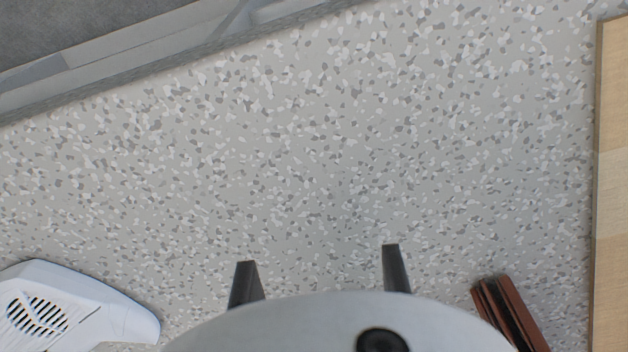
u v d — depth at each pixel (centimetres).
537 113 17.6
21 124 17.6
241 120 17.6
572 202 19.9
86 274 21.7
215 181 19.0
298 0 56.9
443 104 17.3
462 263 21.7
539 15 15.6
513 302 20.5
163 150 18.2
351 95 17.1
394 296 7.1
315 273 21.9
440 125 17.8
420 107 17.4
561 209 20.1
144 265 21.5
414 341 6.1
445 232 20.7
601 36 15.7
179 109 17.3
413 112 17.5
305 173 18.9
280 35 16.0
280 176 19.0
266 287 22.4
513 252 21.4
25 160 18.3
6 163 18.4
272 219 20.1
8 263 21.3
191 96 17.0
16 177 18.8
